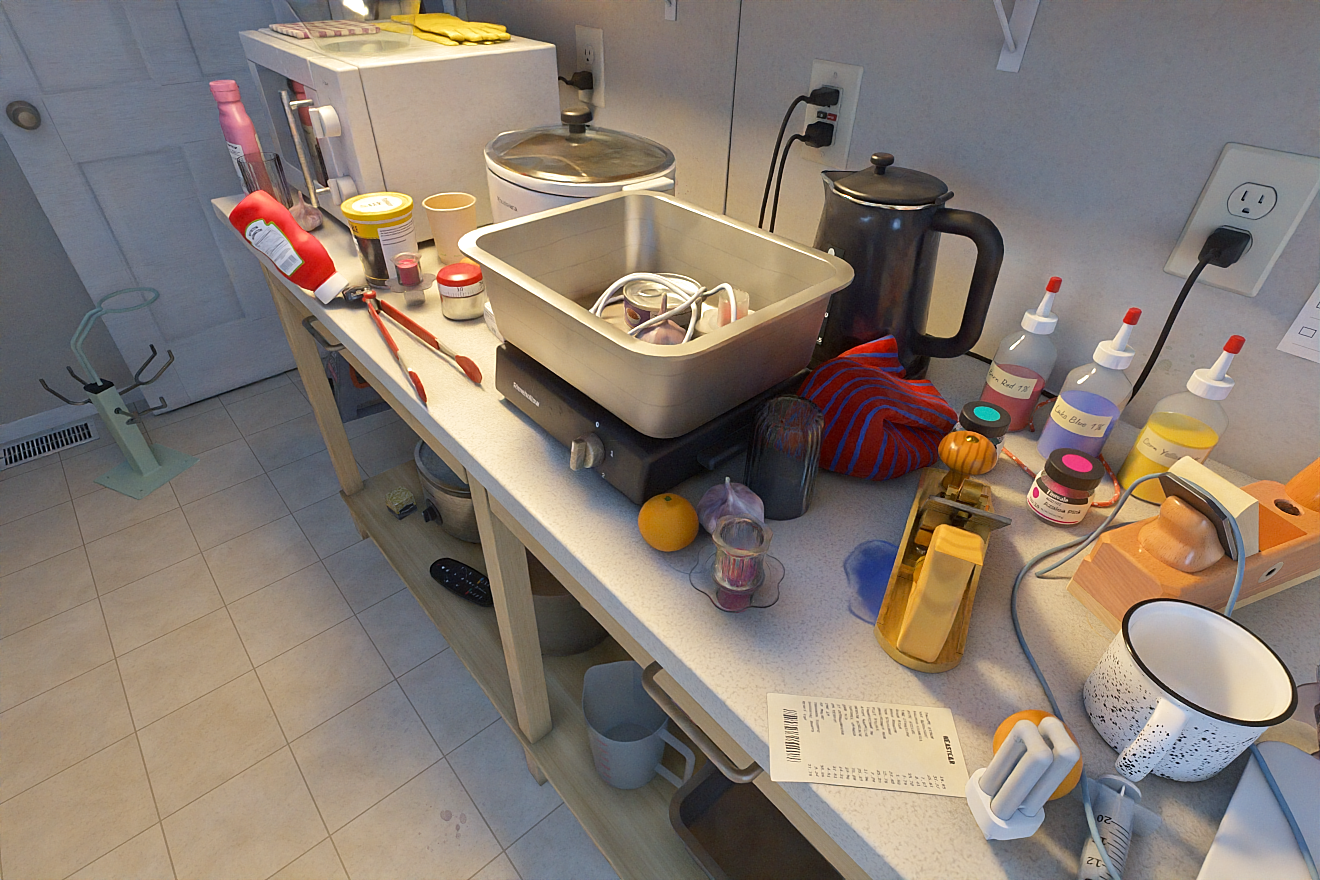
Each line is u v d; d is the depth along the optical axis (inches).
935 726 18.24
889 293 28.20
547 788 51.66
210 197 81.26
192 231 81.67
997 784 15.11
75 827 49.08
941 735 18.04
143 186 76.51
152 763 52.82
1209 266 25.61
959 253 32.93
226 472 80.19
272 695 57.51
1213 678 18.02
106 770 52.35
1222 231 24.53
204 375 89.92
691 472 25.17
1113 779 16.35
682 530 22.05
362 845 48.36
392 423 88.24
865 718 18.40
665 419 22.15
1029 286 31.04
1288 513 21.33
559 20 48.45
